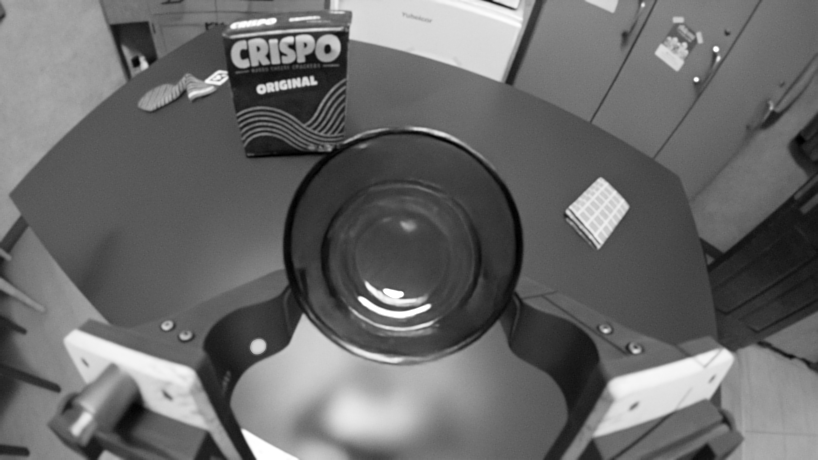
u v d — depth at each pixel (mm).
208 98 535
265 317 93
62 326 744
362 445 270
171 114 497
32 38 594
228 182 423
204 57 639
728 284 876
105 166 402
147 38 1326
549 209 488
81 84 1010
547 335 93
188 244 358
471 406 308
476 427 295
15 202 311
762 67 463
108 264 312
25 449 410
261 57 324
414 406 301
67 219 328
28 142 794
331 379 305
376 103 574
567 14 692
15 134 701
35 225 303
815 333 837
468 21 706
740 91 562
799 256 590
